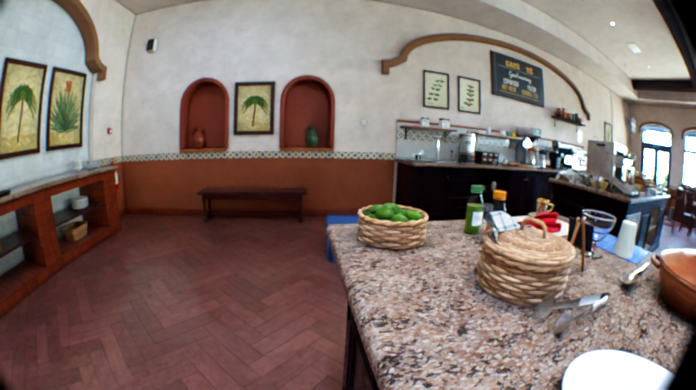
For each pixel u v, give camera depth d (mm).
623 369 146
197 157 4006
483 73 4369
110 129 3315
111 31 2776
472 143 4178
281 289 2187
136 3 2941
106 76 2994
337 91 4122
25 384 401
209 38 3678
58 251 1770
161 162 3931
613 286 373
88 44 2311
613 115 5150
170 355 1247
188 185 4065
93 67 2577
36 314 992
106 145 3295
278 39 3845
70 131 2408
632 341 189
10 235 1207
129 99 3640
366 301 463
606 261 500
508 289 420
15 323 735
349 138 4280
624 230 496
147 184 3953
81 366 840
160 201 4037
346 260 636
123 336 1271
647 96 3842
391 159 4425
